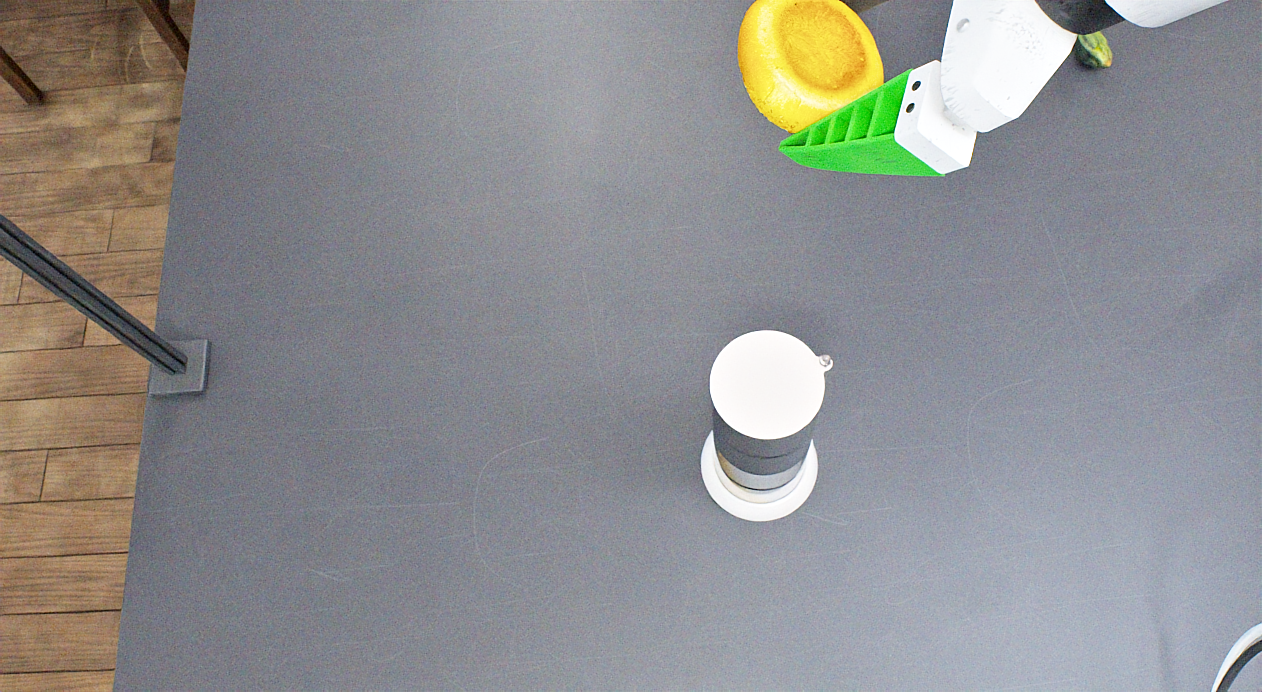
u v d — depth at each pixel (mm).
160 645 1057
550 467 1092
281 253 1210
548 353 1138
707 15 1281
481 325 1156
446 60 1289
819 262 1151
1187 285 1107
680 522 1060
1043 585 1010
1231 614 986
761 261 1157
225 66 1313
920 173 435
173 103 2229
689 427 1095
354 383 1144
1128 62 1211
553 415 1112
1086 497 1036
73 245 2122
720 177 1199
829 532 1045
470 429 1114
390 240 1204
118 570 1869
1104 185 1157
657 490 1074
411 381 1139
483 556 1064
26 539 1903
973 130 421
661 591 1037
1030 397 1077
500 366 1137
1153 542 1015
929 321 1116
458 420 1119
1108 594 1002
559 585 1047
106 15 2333
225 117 1285
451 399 1128
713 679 1003
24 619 1850
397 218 1214
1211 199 1140
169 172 2167
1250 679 964
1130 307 1104
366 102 1276
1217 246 1120
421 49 1298
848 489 1059
